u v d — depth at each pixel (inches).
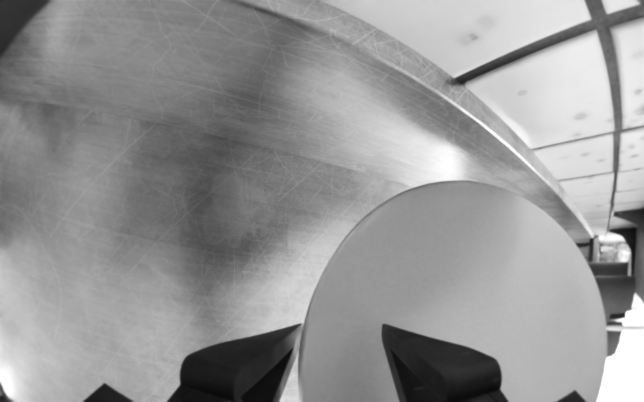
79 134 5.63
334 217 9.99
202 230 7.69
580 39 2.03
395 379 3.53
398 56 3.80
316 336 4.43
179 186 7.46
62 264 4.89
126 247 6.34
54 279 4.57
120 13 2.28
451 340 4.65
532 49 2.96
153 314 6.44
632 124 2.83
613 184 6.93
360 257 5.87
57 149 5.10
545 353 3.98
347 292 5.31
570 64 2.68
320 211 9.74
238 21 2.99
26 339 2.86
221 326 7.51
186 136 7.68
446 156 7.39
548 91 3.72
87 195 5.76
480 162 7.28
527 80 3.72
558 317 4.64
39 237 4.42
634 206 8.55
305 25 3.09
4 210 3.34
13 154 3.73
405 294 5.47
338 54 3.69
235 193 8.34
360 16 3.42
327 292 5.07
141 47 3.30
